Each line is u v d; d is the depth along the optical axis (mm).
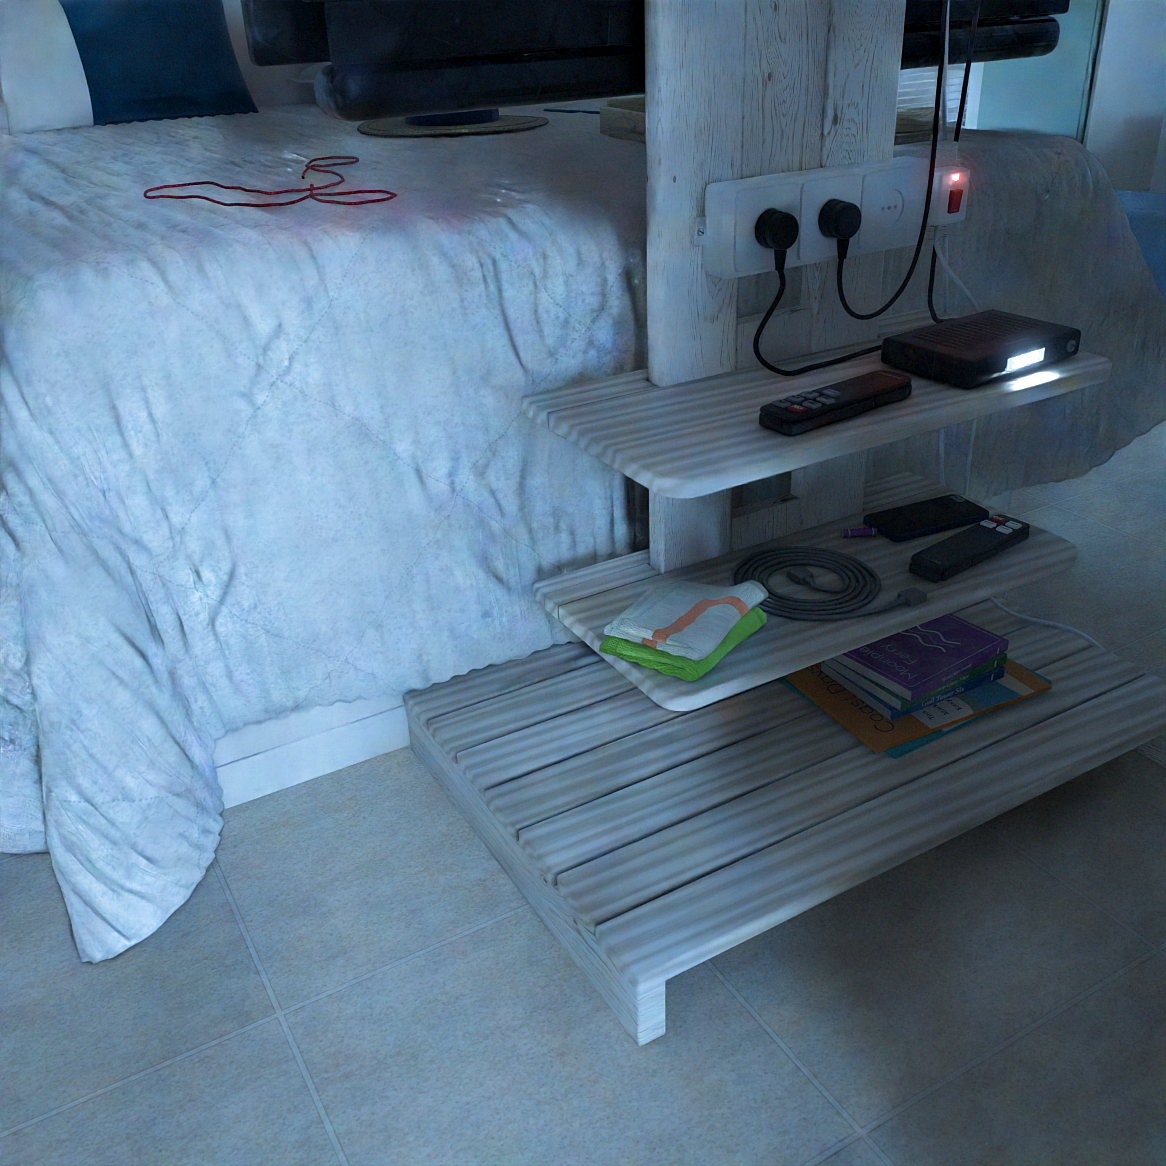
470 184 1523
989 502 2010
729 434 1113
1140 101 4397
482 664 1456
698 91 1135
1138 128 4450
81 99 2377
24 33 2342
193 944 1259
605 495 1442
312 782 1509
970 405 1167
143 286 1099
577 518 1437
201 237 1282
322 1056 1121
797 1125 1034
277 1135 1045
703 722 1425
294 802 1473
